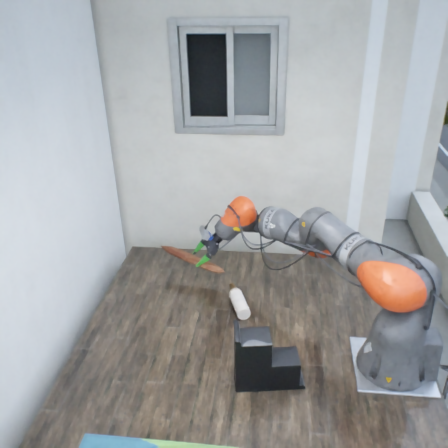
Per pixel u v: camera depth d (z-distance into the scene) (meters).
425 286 1.432
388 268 1.469
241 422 1.499
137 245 2.669
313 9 1.997
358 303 2.014
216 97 2.250
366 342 1.667
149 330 1.887
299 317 1.940
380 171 2.302
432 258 3.761
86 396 1.601
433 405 1.544
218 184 2.433
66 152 1.911
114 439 1.452
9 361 1.559
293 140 2.277
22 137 1.584
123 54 2.175
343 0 1.968
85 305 2.163
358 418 1.505
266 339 1.525
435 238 3.708
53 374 1.875
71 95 1.936
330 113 2.196
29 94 1.616
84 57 2.046
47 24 1.719
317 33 2.040
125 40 2.144
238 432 1.467
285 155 2.318
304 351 1.769
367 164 2.293
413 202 4.359
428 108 4.068
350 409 1.536
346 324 1.898
